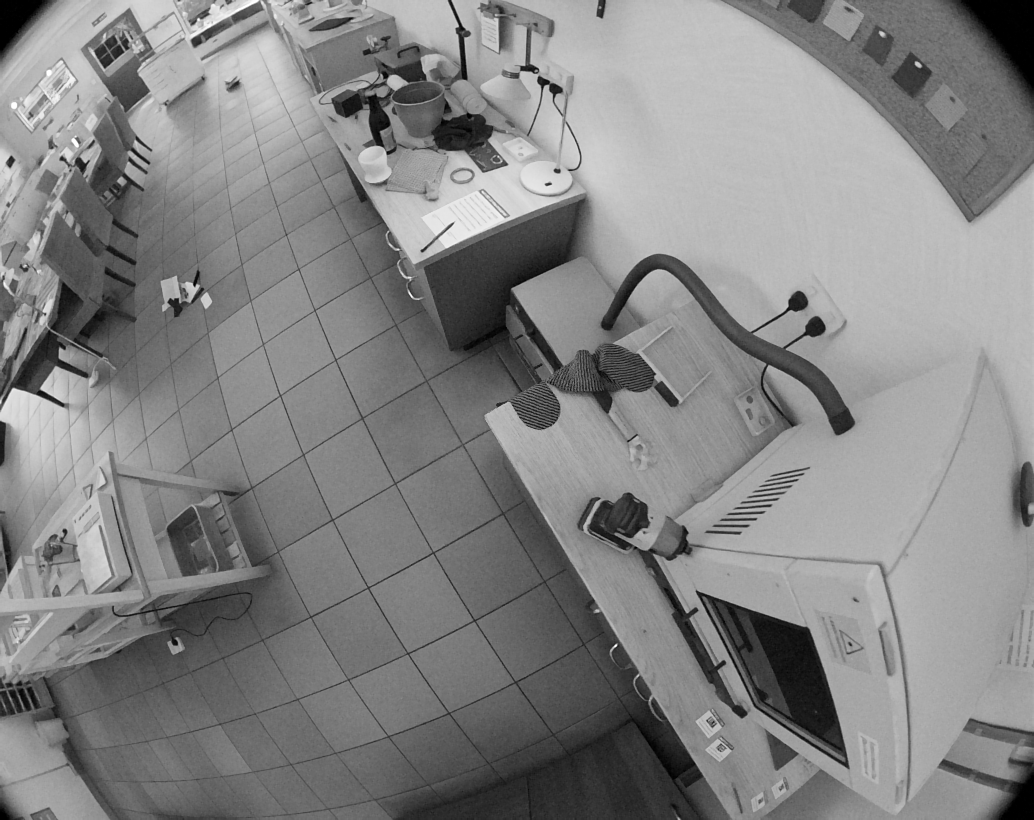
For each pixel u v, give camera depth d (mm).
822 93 295
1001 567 166
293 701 1375
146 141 2445
